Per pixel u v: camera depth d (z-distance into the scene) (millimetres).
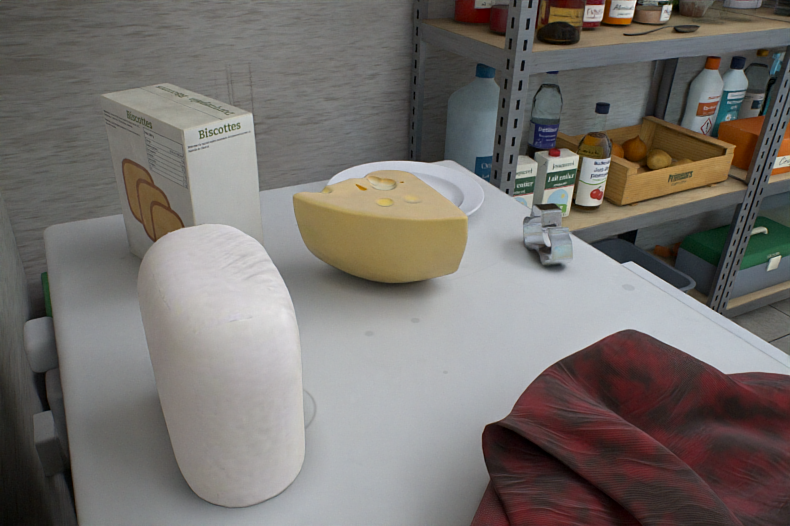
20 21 1197
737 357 573
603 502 371
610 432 385
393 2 1514
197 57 1366
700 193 1764
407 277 632
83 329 580
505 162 1348
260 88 1458
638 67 1969
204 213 585
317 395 513
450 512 420
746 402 447
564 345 580
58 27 1228
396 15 1531
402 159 1720
